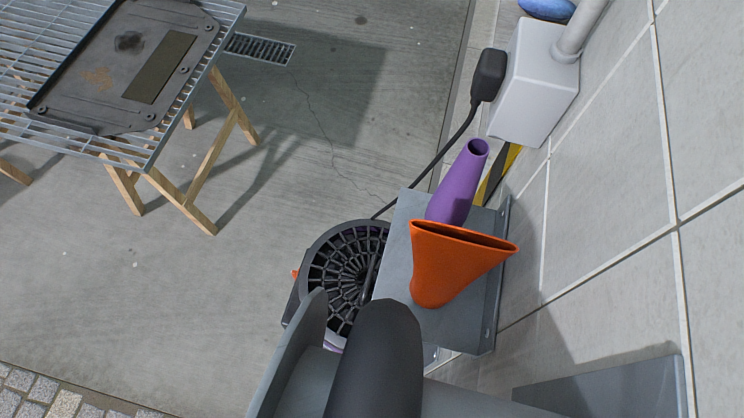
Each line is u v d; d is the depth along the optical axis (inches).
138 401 63.26
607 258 9.42
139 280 71.97
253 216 78.75
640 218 8.52
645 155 8.92
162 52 56.38
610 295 8.91
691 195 7.16
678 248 7.26
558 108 14.42
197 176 69.68
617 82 11.15
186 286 71.90
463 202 16.58
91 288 70.89
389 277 18.69
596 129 11.75
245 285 72.51
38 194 78.65
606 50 12.42
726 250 6.11
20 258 72.69
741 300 5.63
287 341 6.44
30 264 72.28
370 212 80.37
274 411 6.69
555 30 14.93
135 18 59.53
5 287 70.20
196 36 58.16
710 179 6.80
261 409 5.65
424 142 88.82
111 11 59.60
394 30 104.70
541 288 13.01
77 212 77.32
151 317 69.17
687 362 6.37
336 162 85.34
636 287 8.07
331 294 27.80
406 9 108.70
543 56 14.26
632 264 8.40
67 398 63.01
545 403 10.19
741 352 5.43
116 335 67.55
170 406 63.17
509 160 20.76
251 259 74.77
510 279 16.19
